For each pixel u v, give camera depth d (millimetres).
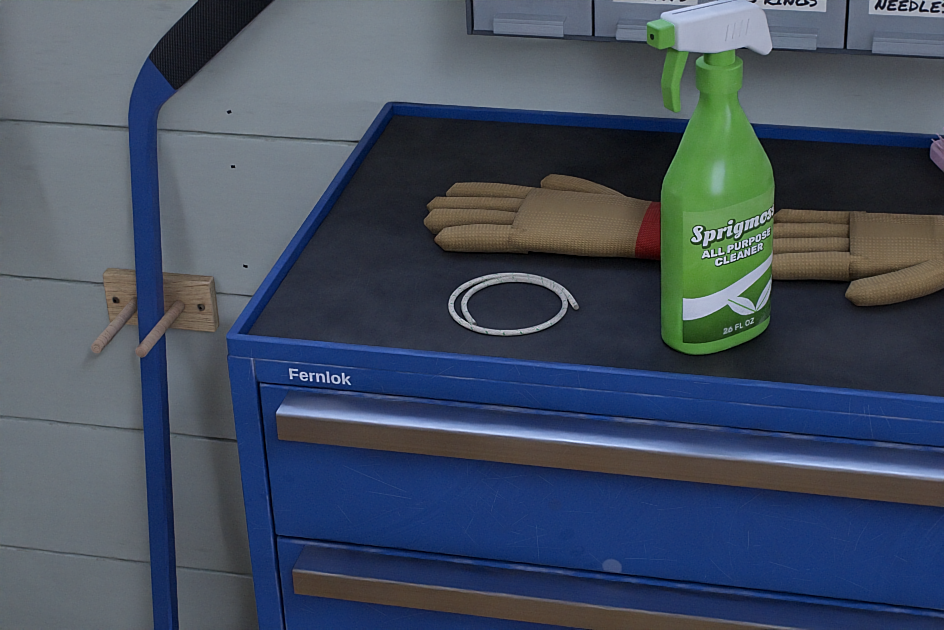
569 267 1566
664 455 1386
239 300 2016
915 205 1639
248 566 2195
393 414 1442
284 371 1471
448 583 1500
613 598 1476
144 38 1889
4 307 2094
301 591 1532
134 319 2038
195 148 1937
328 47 1846
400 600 1512
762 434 1398
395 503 1509
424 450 1434
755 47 1351
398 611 1563
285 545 1557
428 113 1842
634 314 1495
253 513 1548
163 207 1981
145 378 2011
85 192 1994
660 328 1475
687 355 1438
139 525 2203
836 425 1380
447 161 1753
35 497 2220
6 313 2098
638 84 1789
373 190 1706
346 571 1519
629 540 1473
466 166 1742
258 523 1552
